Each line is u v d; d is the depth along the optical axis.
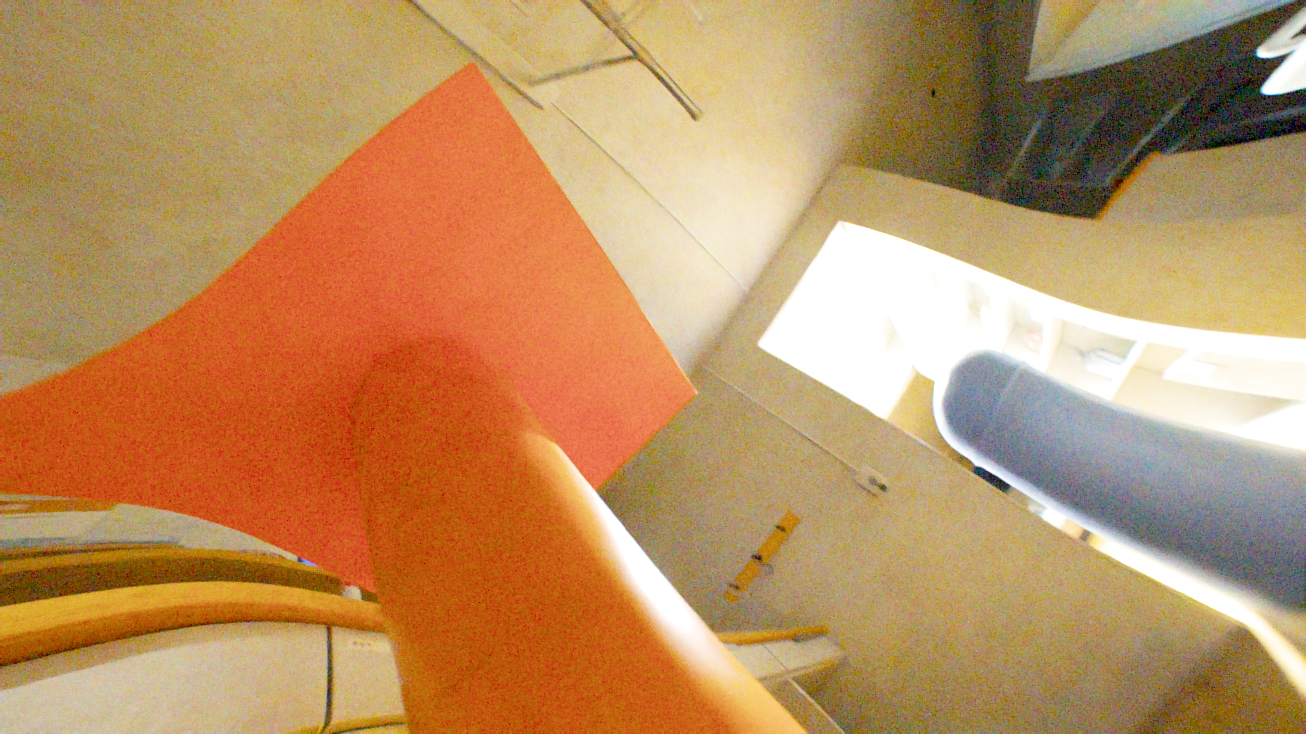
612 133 1.915
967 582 1.455
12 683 0.342
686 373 2.746
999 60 3.224
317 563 0.394
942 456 1.723
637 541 2.528
